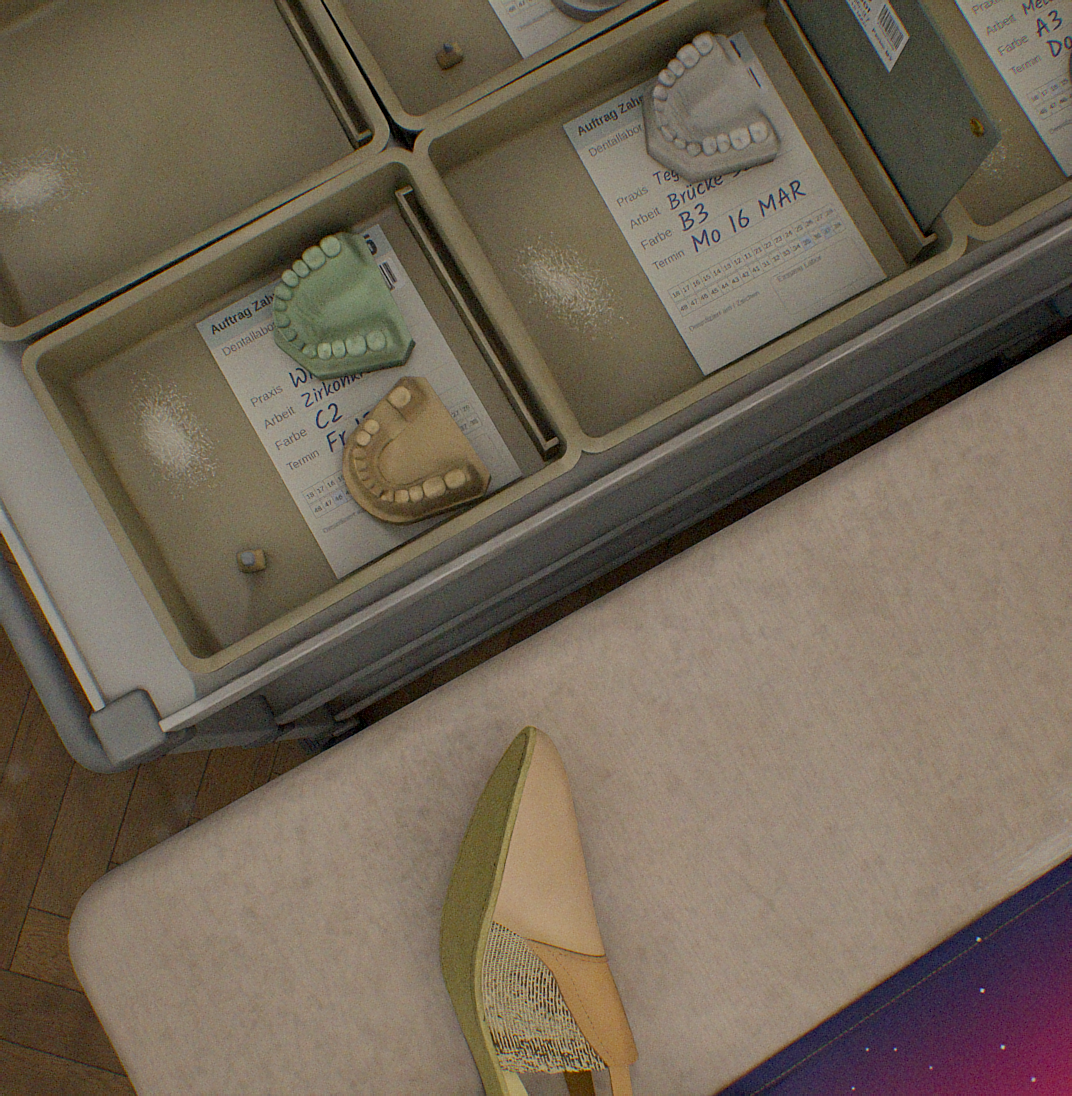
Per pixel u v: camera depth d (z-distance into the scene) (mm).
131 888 677
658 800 678
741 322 747
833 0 683
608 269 752
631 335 748
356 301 739
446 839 677
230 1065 667
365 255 736
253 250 719
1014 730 681
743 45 762
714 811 678
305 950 672
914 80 648
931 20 608
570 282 751
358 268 733
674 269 751
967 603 687
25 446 747
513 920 593
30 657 812
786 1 744
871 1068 662
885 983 665
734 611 687
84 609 739
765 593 688
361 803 679
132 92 763
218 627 733
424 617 1058
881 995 665
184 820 1616
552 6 765
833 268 750
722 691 683
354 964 671
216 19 766
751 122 733
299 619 688
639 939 672
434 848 676
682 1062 666
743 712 682
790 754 680
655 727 682
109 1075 1588
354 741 691
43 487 745
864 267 749
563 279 751
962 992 665
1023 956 666
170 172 758
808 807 678
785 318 746
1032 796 678
